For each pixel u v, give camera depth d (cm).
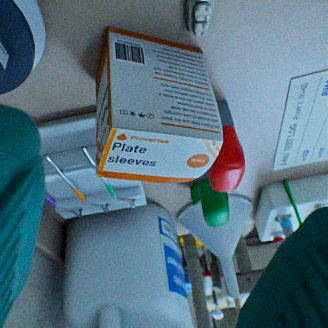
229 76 23.3
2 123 5.0
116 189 34.6
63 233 42.6
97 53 20.3
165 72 17.8
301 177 39.1
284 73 23.7
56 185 32.4
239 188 39.7
